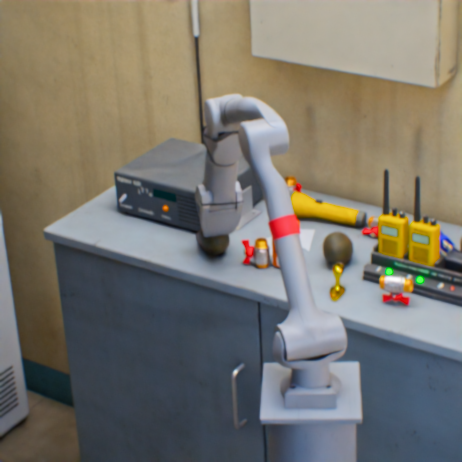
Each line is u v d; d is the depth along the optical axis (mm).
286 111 2917
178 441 2916
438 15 2495
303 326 2145
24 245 3634
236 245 2744
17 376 3665
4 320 3563
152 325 2805
